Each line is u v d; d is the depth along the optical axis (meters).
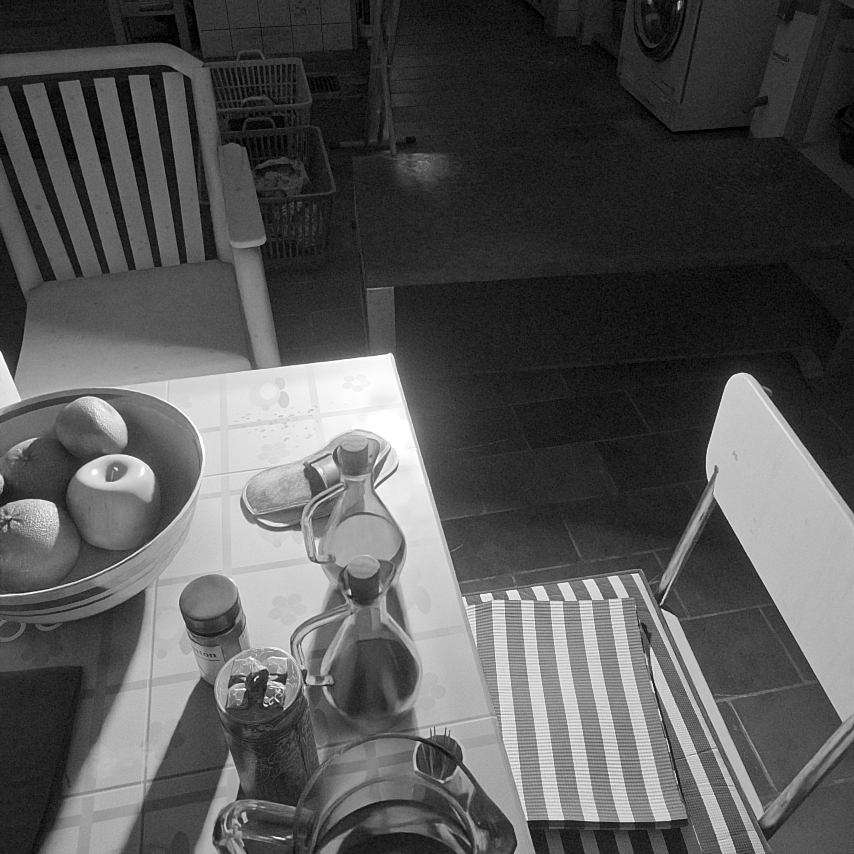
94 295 1.697
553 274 1.769
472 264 1.740
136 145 3.286
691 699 0.938
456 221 1.886
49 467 0.683
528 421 2.035
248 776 0.540
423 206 1.942
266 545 0.755
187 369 1.499
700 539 1.747
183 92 1.630
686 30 3.170
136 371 1.493
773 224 1.882
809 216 1.913
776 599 0.819
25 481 0.674
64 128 3.415
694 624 1.584
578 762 0.858
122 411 0.760
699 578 1.668
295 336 2.306
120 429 0.715
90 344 1.571
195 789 0.584
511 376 2.172
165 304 1.679
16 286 2.500
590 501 1.830
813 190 2.017
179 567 0.735
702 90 3.293
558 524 1.778
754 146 2.220
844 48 2.772
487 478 1.883
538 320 2.081
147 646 0.673
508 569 1.684
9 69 1.518
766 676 1.499
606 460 1.930
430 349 1.984
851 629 0.700
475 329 2.049
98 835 0.560
